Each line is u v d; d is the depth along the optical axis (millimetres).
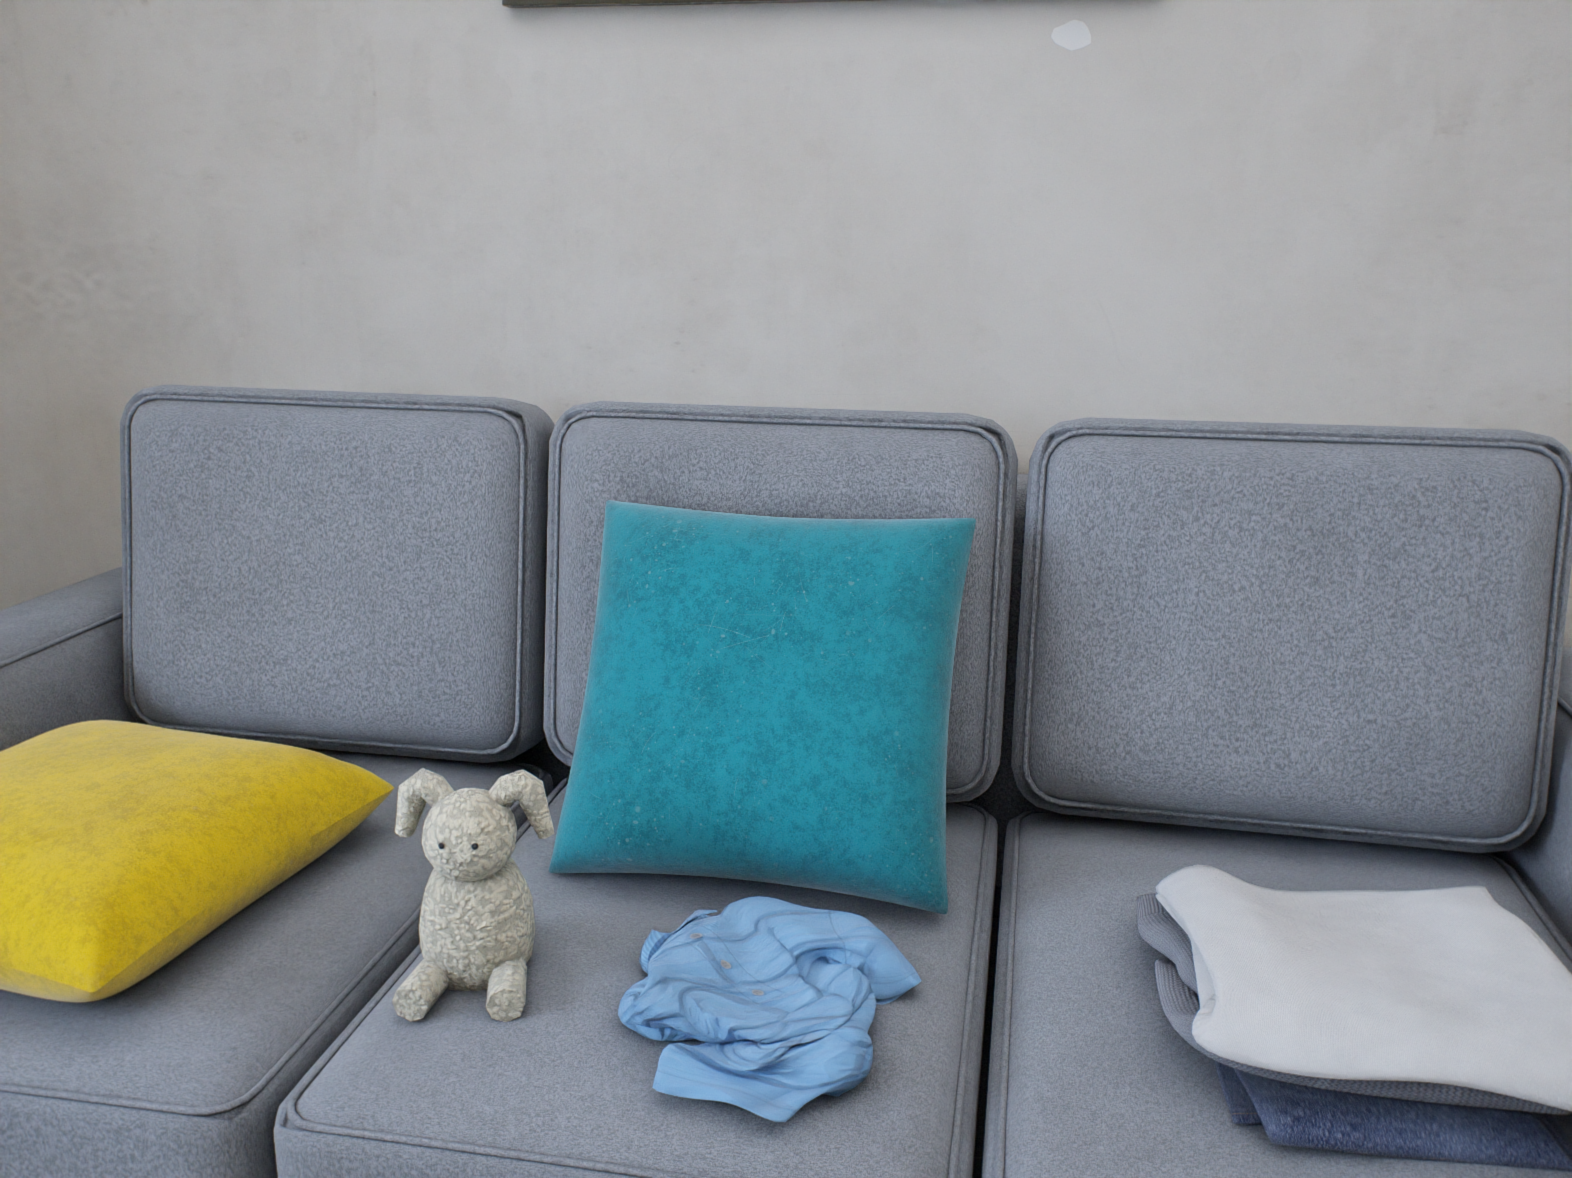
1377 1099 973
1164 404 1647
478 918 1117
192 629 1599
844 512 1431
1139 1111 1000
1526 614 1330
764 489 1451
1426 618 1337
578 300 1757
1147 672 1391
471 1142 1001
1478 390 1575
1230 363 1619
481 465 1520
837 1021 1045
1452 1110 964
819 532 1342
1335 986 988
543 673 1598
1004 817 1614
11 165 1862
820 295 1693
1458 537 1326
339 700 1573
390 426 1541
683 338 1743
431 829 1102
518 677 1560
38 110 1832
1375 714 1350
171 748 1330
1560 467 1327
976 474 1421
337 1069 1070
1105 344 1642
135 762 1291
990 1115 1040
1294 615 1360
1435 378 1580
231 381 1887
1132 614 1393
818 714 1261
